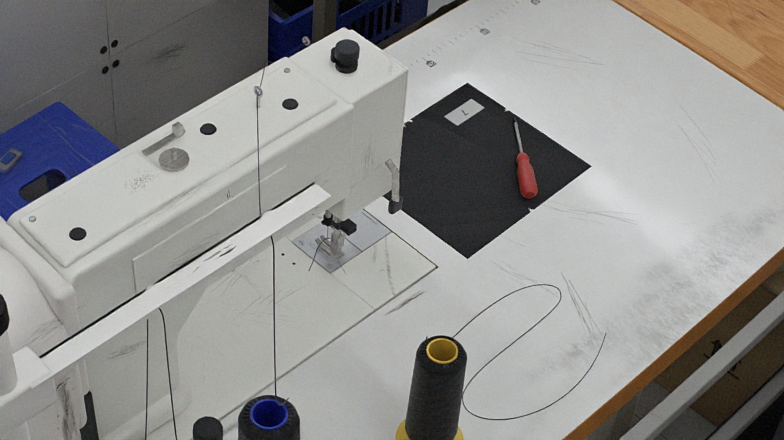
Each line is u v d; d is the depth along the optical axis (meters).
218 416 1.491
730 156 1.811
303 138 1.391
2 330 0.819
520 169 1.744
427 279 1.639
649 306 1.634
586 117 1.841
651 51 1.941
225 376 1.527
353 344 1.570
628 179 1.770
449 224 1.698
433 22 1.949
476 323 1.601
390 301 1.614
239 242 0.957
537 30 1.953
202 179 1.336
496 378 1.551
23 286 1.247
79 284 1.262
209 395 1.508
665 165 1.792
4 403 0.856
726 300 1.652
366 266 1.645
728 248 1.703
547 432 1.507
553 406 1.530
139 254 1.302
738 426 1.850
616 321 1.616
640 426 1.544
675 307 1.635
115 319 0.906
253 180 1.369
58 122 2.222
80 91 2.373
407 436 1.476
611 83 1.889
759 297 2.234
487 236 1.689
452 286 1.635
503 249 1.678
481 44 1.924
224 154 1.359
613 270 1.667
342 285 1.623
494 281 1.644
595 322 1.613
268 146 1.377
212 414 1.492
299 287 1.617
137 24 2.383
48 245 1.268
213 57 2.580
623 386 1.554
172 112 2.584
